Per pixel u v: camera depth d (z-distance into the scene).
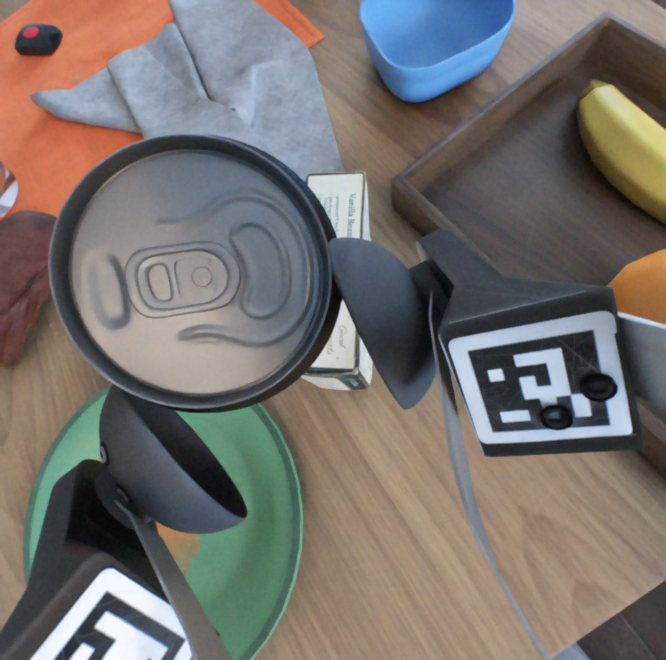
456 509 0.225
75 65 0.401
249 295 0.067
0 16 0.455
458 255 0.061
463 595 0.213
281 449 0.232
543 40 0.296
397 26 0.313
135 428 0.062
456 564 0.218
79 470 0.070
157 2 0.401
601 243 0.243
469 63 0.265
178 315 0.064
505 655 0.203
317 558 0.233
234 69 0.342
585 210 0.250
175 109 0.341
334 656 0.218
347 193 0.193
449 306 0.051
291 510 0.224
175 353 0.066
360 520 0.234
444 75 0.267
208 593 0.236
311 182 0.198
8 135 0.394
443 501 0.227
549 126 0.271
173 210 0.063
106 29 0.406
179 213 0.063
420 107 0.302
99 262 0.063
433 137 0.293
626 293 0.188
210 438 0.261
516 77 0.292
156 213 0.063
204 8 0.367
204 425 0.264
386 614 0.218
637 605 0.780
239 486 0.249
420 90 0.276
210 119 0.306
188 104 0.335
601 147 0.237
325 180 0.197
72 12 0.426
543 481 0.220
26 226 0.281
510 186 0.265
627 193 0.237
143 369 0.065
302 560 0.235
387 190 0.289
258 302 0.067
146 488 0.061
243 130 0.293
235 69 0.342
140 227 0.062
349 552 0.230
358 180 0.194
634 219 0.243
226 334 0.066
